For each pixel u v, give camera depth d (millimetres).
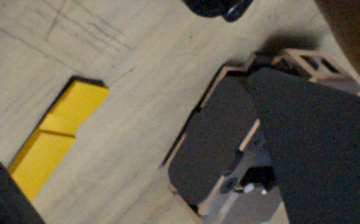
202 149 342
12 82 284
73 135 312
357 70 146
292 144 57
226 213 350
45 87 293
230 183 341
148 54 311
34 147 302
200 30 319
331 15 147
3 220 156
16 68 281
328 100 59
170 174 352
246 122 329
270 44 347
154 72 319
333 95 60
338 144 54
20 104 292
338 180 50
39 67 286
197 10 283
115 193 351
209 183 339
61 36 283
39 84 291
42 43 281
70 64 293
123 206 360
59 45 285
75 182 333
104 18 289
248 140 329
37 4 270
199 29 318
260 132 330
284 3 336
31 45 279
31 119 299
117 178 346
